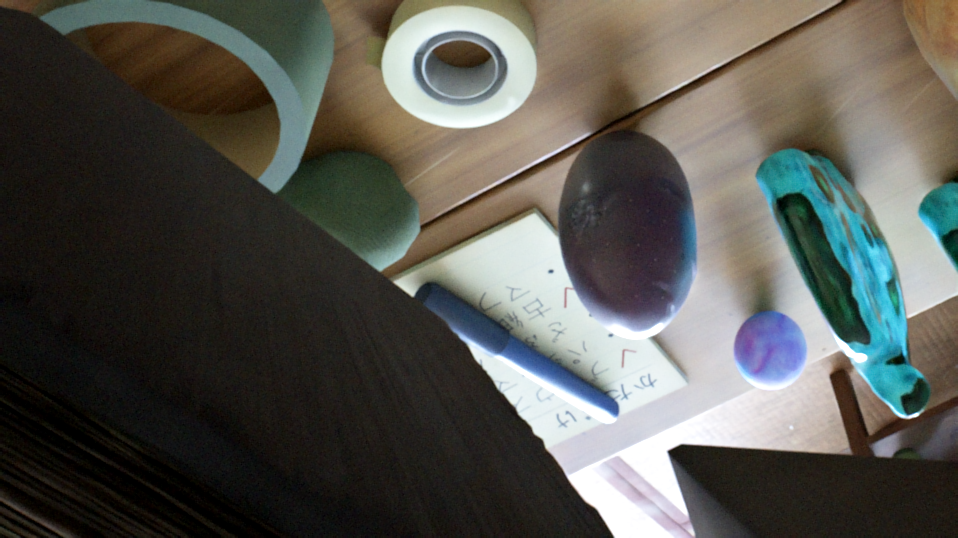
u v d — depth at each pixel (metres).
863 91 0.406
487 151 0.393
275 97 0.304
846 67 0.397
